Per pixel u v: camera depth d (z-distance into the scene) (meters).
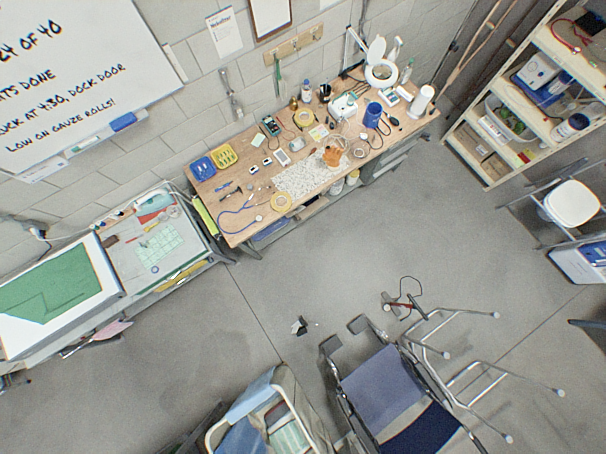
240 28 1.239
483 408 2.154
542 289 2.388
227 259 2.208
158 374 2.253
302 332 2.245
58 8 0.837
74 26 0.894
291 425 1.858
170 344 2.313
